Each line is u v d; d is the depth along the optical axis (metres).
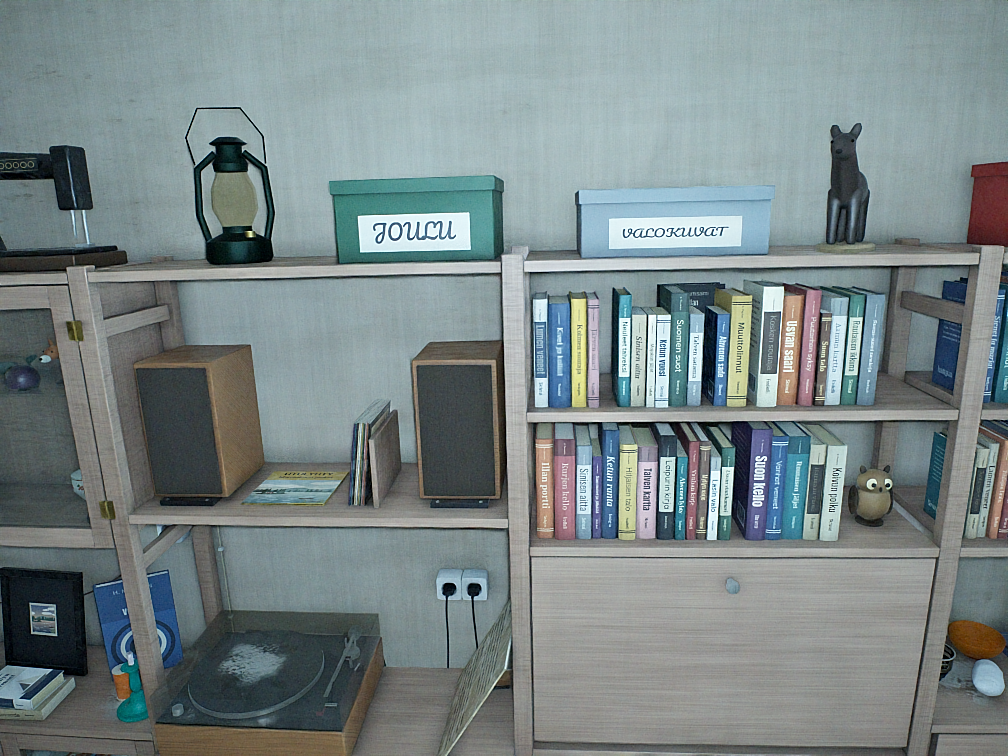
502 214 1.477
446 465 1.403
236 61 1.495
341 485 1.548
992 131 1.420
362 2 1.448
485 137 1.497
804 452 1.319
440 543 1.744
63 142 1.564
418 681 1.715
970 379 1.225
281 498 1.472
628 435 1.402
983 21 1.371
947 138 1.430
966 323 1.217
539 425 1.450
